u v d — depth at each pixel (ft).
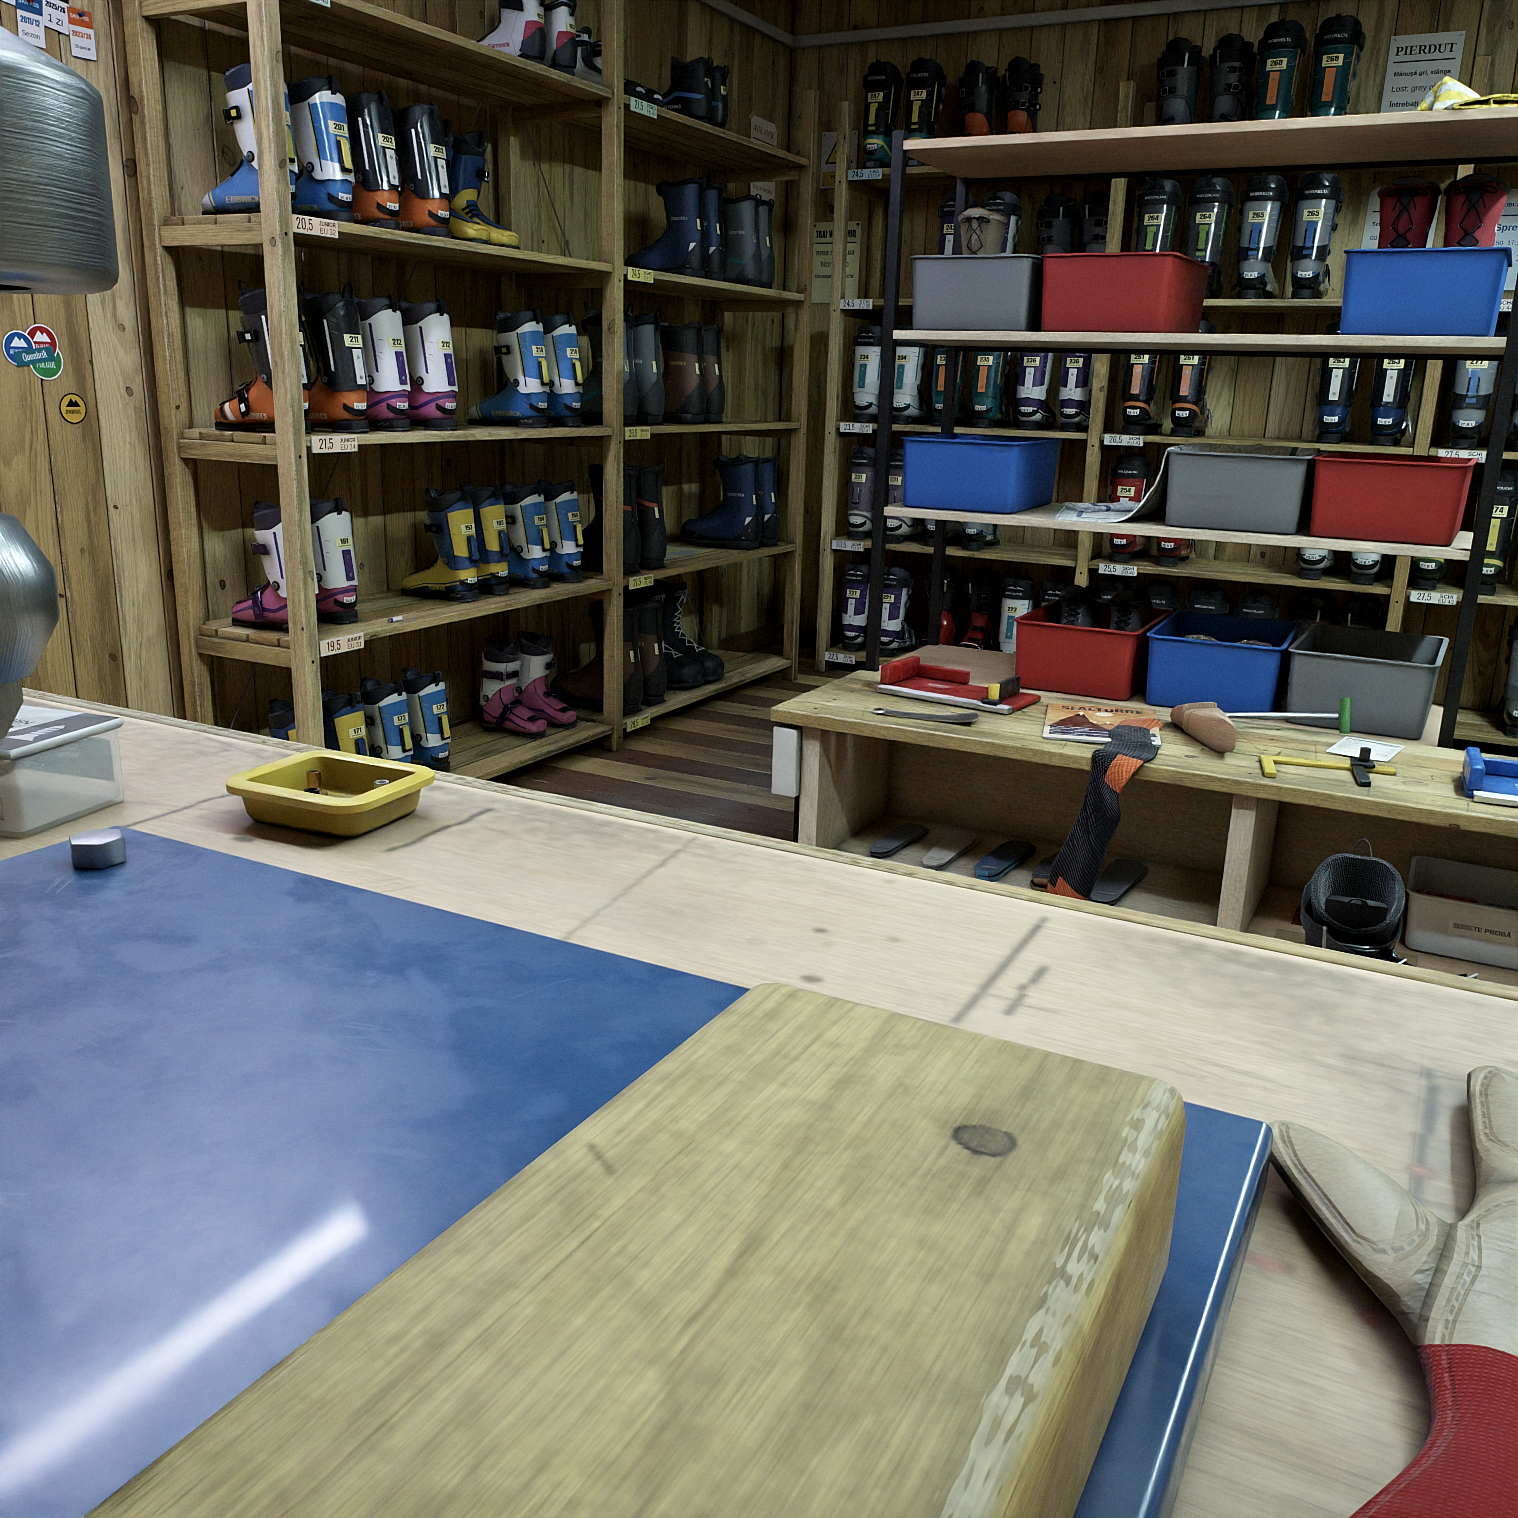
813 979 1.368
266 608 9.696
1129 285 8.599
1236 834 7.531
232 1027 1.110
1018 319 8.991
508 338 11.435
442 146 10.062
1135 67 14.987
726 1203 0.661
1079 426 15.085
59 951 1.242
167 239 9.097
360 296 11.096
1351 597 14.734
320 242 9.919
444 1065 1.060
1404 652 9.388
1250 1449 0.776
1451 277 7.769
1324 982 1.399
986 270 8.999
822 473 17.868
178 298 9.581
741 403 17.001
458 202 11.081
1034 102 14.953
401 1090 1.021
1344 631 9.550
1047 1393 0.551
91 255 0.669
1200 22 14.588
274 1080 1.030
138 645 9.723
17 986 1.171
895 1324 0.579
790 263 17.411
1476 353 8.671
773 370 17.614
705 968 1.387
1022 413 15.264
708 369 14.053
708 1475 0.496
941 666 10.233
